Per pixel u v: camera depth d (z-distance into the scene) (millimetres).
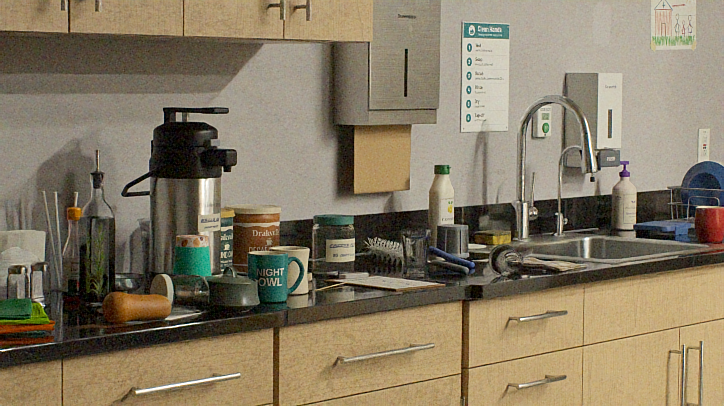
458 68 4960
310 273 4028
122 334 3219
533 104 4977
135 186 4069
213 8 3754
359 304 3717
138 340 3250
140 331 3253
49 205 3881
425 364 3933
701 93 5977
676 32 5832
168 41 4123
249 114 4339
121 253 4047
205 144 3813
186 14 3695
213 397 3440
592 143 4880
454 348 4010
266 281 3639
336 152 4589
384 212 4730
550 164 5325
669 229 5268
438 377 3990
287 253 3668
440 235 4526
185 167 3793
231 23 3797
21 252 3680
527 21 5197
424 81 4653
